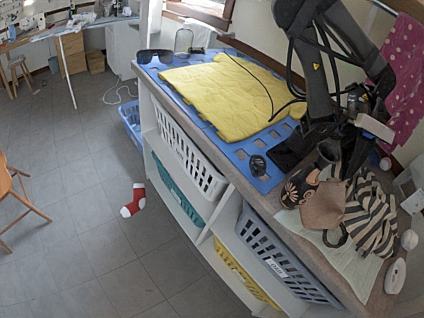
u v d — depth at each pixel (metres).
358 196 0.353
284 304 0.486
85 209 1.069
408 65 0.245
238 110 0.538
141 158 1.458
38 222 0.886
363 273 0.238
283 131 0.525
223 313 0.766
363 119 0.238
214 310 0.777
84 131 1.534
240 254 0.636
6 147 1.179
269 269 0.575
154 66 0.673
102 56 2.279
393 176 0.484
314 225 0.316
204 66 0.717
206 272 0.948
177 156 0.866
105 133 1.566
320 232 0.316
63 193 1.097
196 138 0.477
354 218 0.325
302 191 0.300
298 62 0.744
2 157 0.697
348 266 0.256
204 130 0.471
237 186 0.406
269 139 0.489
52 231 0.886
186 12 1.187
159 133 1.012
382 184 0.443
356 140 0.272
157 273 0.897
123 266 0.881
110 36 1.753
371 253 0.271
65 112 1.656
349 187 0.375
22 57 1.508
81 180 1.208
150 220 1.129
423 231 0.342
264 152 0.452
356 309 0.183
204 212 0.745
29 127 1.416
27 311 0.416
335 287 0.234
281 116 0.568
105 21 1.238
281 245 0.436
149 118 0.957
